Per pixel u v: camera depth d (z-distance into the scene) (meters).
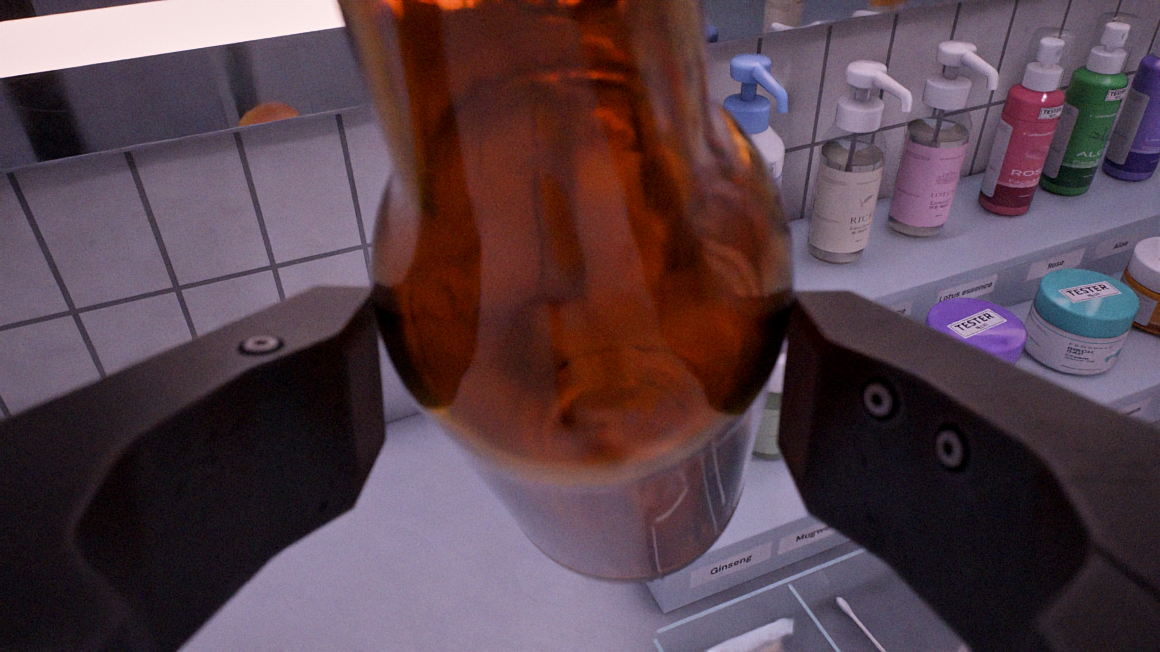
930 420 0.095
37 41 0.419
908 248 0.673
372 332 0.125
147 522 0.084
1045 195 0.734
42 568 0.063
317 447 0.109
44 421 0.085
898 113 0.717
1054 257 0.680
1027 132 0.662
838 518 0.111
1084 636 0.056
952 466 0.092
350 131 0.544
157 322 0.564
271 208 0.551
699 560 0.508
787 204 0.724
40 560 0.063
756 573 0.542
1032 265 0.674
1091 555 0.065
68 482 0.074
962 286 0.654
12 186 0.486
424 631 0.521
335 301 0.120
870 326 0.112
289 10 0.456
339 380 0.110
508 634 0.518
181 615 0.091
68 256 0.519
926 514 0.097
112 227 0.519
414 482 0.618
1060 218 0.703
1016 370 0.098
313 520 0.111
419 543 0.574
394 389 0.652
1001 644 0.086
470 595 0.541
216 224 0.543
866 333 0.110
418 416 0.673
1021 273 0.675
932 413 0.095
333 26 0.469
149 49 0.440
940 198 0.654
